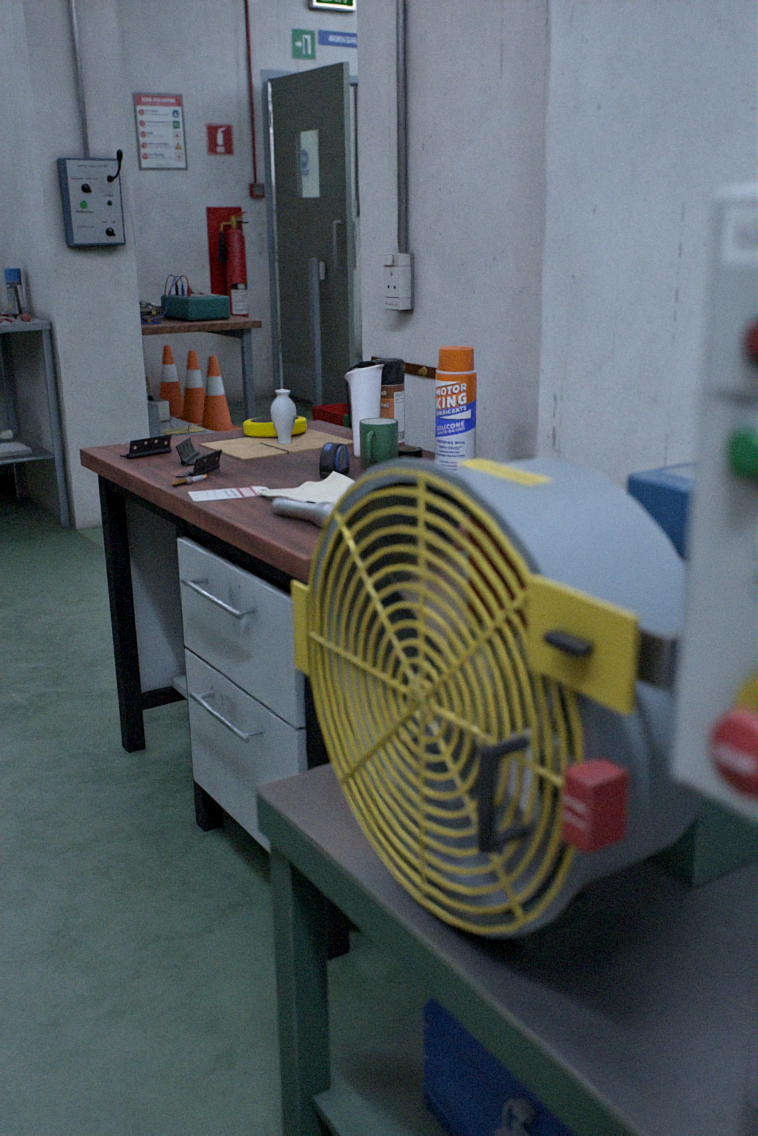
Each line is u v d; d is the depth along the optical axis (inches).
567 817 33.32
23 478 208.93
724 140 58.43
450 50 92.59
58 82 167.61
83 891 86.46
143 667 107.94
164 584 106.94
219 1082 67.37
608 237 66.41
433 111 95.84
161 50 278.33
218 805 94.46
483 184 92.02
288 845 50.94
